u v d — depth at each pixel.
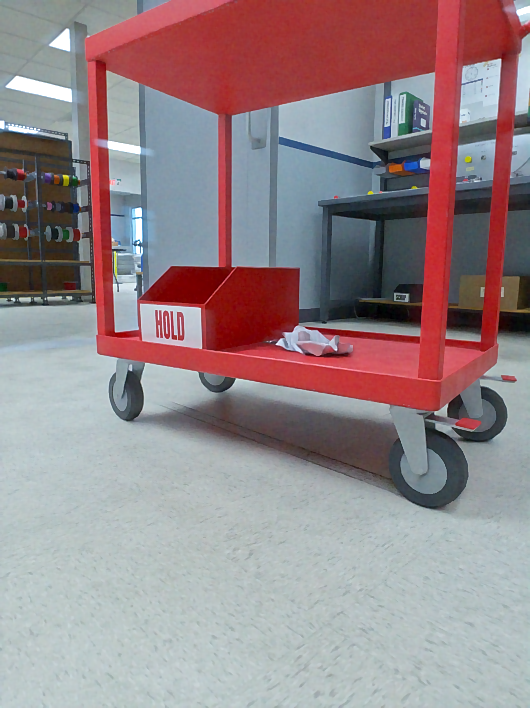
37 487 0.826
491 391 1.048
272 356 0.981
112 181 11.812
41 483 0.841
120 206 17.657
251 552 0.644
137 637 0.489
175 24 0.886
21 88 7.111
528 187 2.420
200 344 1.022
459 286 3.457
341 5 0.809
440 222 0.667
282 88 1.192
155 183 2.485
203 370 0.952
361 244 3.903
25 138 5.061
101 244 1.093
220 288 1.033
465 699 0.419
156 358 1.026
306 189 3.395
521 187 2.445
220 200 1.435
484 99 3.190
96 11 4.973
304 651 0.474
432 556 0.637
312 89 1.196
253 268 1.122
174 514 0.742
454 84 0.633
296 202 3.344
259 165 1.952
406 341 1.196
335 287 3.746
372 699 0.419
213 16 0.851
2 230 4.684
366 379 0.755
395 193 2.924
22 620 0.509
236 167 2.048
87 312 4.182
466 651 0.474
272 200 1.946
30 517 0.725
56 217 5.384
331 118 3.478
